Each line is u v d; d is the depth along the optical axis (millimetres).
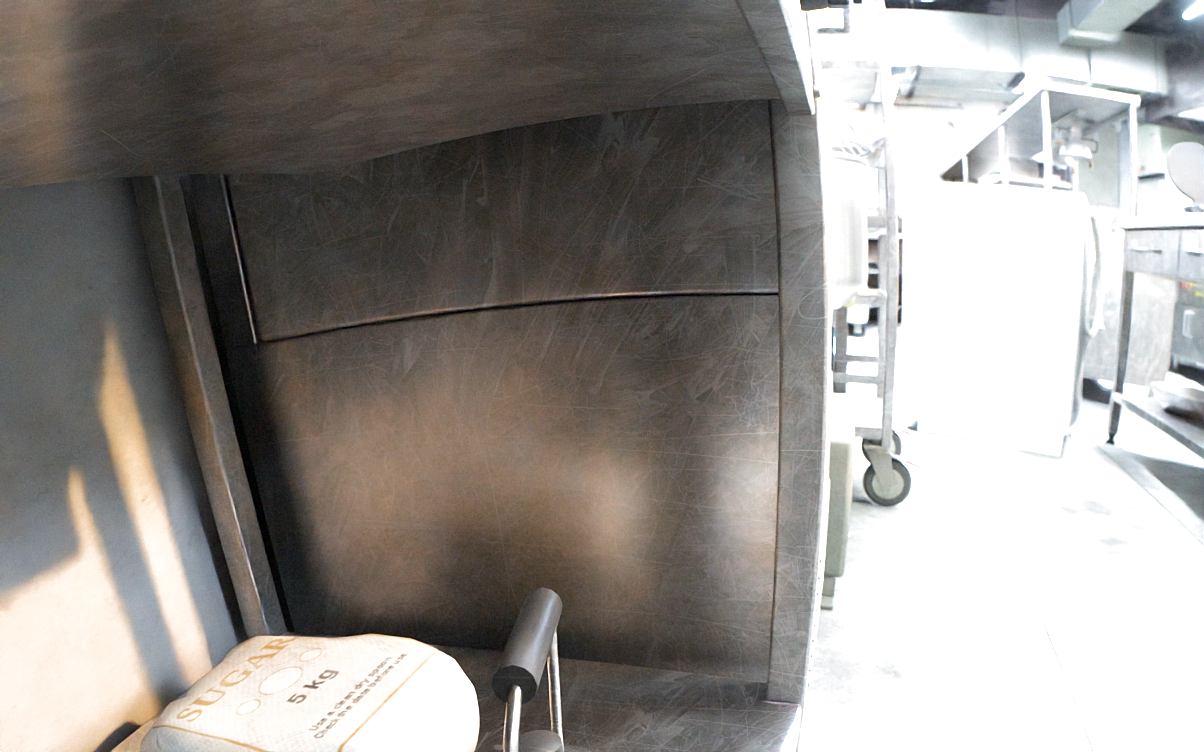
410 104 360
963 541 1453
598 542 751
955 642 1108
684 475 672
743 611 723
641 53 290
